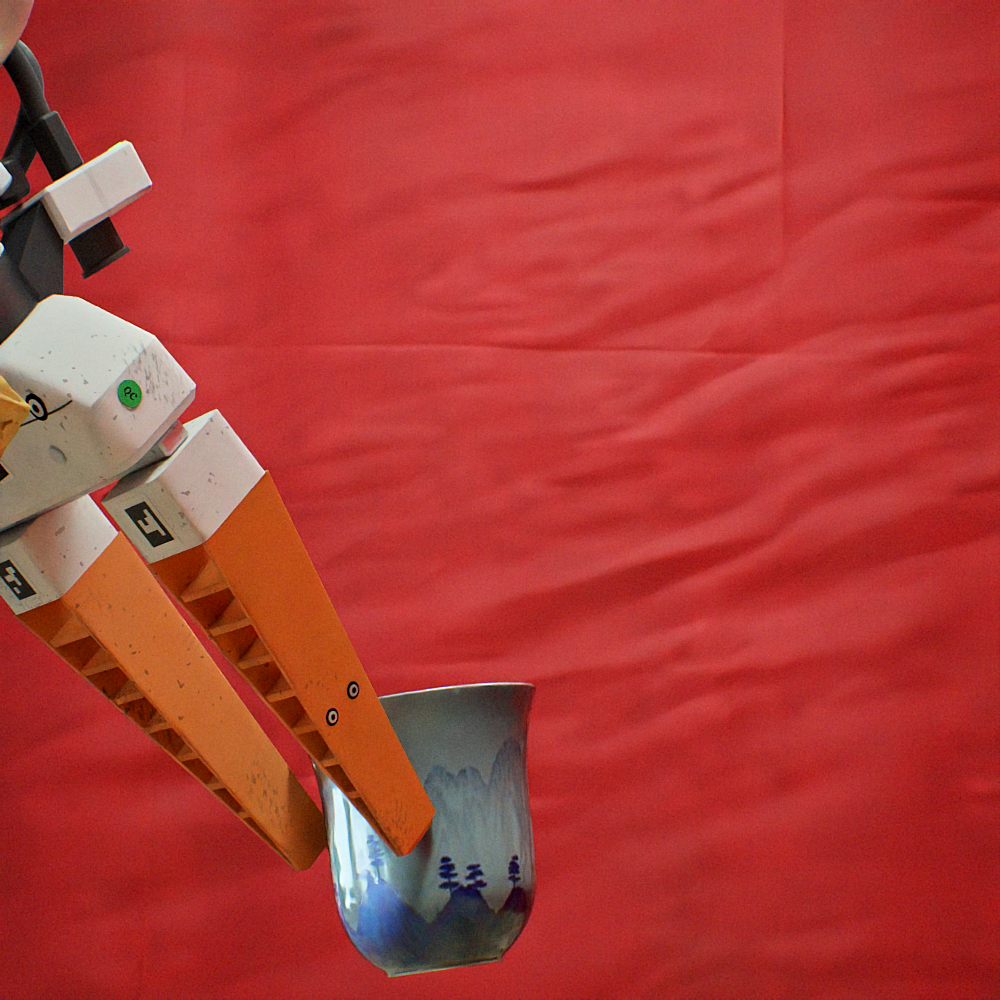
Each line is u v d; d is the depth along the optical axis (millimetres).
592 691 1334
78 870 1323
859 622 1327
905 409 1346
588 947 1313
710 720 1326
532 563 1345
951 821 1311
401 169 1381
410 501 1348
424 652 1334
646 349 1361
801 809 1314
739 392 1356
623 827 1320
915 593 1329
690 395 1356
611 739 1329
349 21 1400
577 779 1327
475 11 1392
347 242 1378
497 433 1354
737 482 1347
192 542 699
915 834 1308
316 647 729
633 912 1312
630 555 1344
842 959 1297
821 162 1375
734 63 1387
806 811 1313
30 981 1314
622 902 1314
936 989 1296
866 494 1339
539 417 1358
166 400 698
